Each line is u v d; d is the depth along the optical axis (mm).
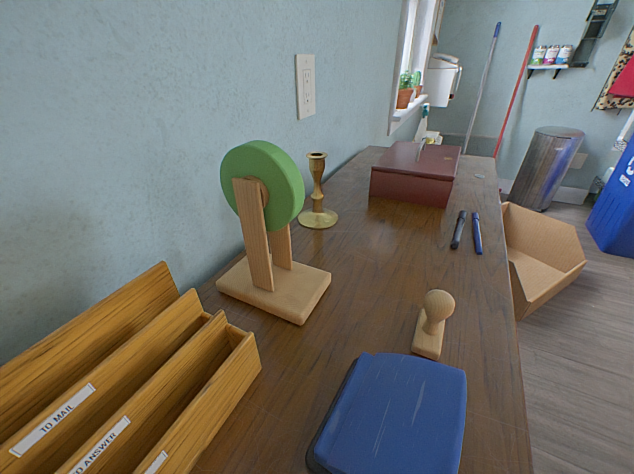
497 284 403
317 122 693
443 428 189
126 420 202
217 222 460
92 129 271
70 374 226
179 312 271
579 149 2148
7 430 196
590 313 1358
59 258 272
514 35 2001
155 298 284
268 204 312
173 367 233
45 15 223
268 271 354
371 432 202
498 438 242
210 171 420
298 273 407
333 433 218
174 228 386
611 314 1348
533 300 1263
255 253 347
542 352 1193
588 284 1525
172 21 315
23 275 250
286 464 232
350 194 684
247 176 300
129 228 329
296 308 350
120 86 284
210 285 423
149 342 247
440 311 283
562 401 1023
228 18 382
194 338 250
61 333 213
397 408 210
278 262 415
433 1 1658
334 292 401
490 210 590
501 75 2148
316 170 512
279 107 537
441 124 2517
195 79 360
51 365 212
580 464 864
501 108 2252
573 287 1511
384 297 389
